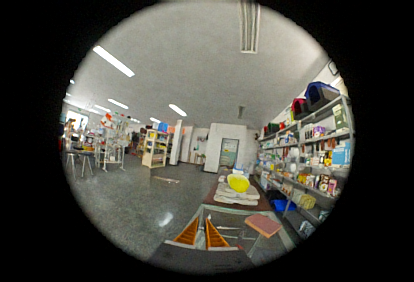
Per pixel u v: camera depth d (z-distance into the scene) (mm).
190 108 3954
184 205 1729
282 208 1333
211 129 5653
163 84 2345
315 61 696
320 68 744
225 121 5081
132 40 859
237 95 2513
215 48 1171
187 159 7277
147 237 660
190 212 1509
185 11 535
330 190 475
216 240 70
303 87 1400
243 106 3104
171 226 1019
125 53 1103
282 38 661
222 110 3729
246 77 1742
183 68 1722
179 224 1108
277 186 1958
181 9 498
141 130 6655
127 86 2348
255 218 406
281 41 716
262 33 714
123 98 3229
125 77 1885
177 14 570
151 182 2514
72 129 1620
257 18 525
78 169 1215
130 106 4205
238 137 5198
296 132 1464
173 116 5394
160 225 975
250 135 5804
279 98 2131
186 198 2060
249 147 5691
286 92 1801
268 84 1760
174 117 5578
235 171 1698
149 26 685
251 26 695
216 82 2105
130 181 2113
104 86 2129
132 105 4054
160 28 764
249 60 1285
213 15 597
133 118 7052
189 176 3987
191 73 1873
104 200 938
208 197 738
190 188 2728
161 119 6420
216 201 678
